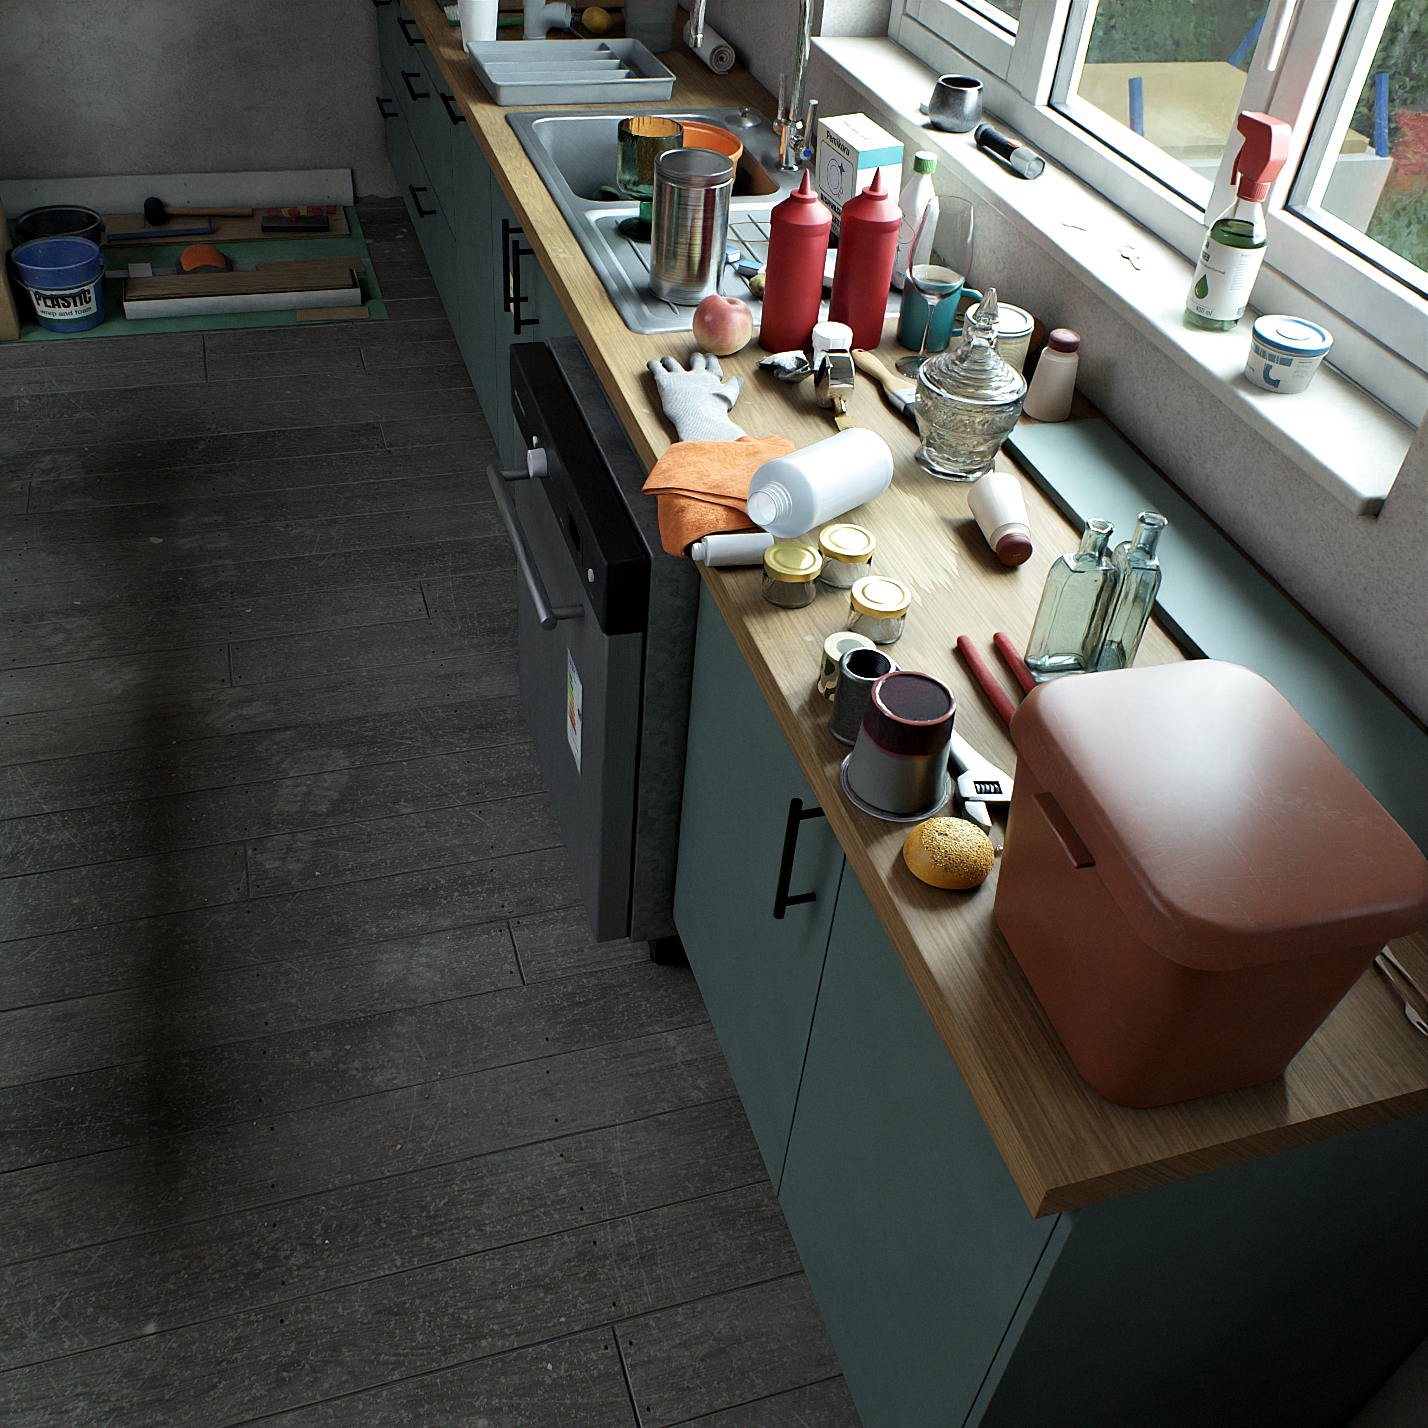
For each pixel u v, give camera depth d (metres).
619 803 1.912
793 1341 1.770
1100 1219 1.009
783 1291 1.820
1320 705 1.355
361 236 4.314
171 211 4.256
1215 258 1.600
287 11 4.096
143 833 2.350
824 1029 1.479
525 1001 2.144
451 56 2.801
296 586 2.914
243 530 3.056
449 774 2.515
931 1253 1.275
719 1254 1.852
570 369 2.000
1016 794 1.039
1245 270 1.598
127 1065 2.005
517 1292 1.792
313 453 3.324
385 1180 1.898
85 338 3.679
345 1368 1.703
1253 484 1.566
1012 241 1.985
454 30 2.942
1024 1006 1.065
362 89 4.296
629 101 2.659
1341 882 0.880
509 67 2.665
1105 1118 0.993
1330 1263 1.232
